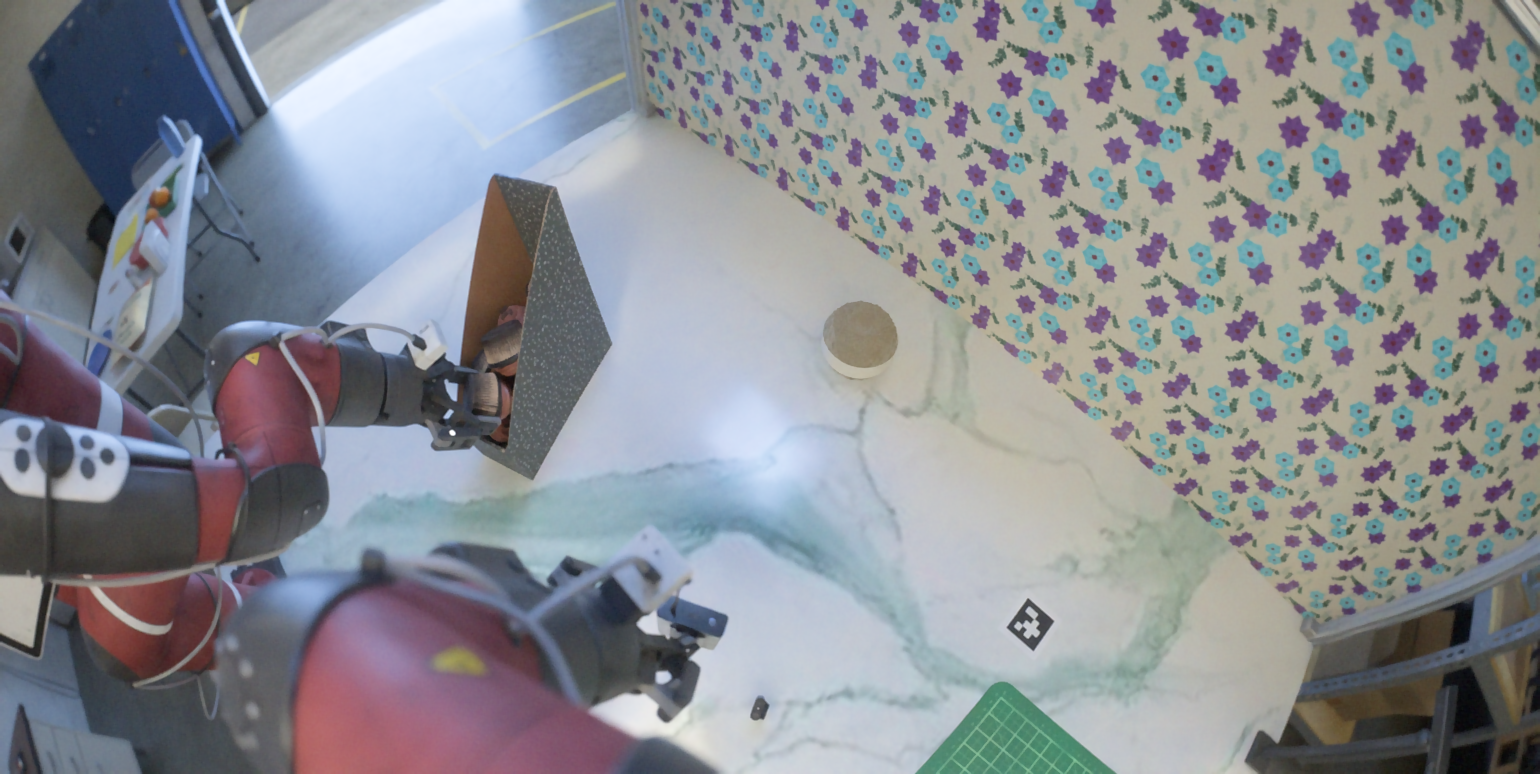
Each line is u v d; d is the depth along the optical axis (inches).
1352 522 19.69
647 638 12.91
